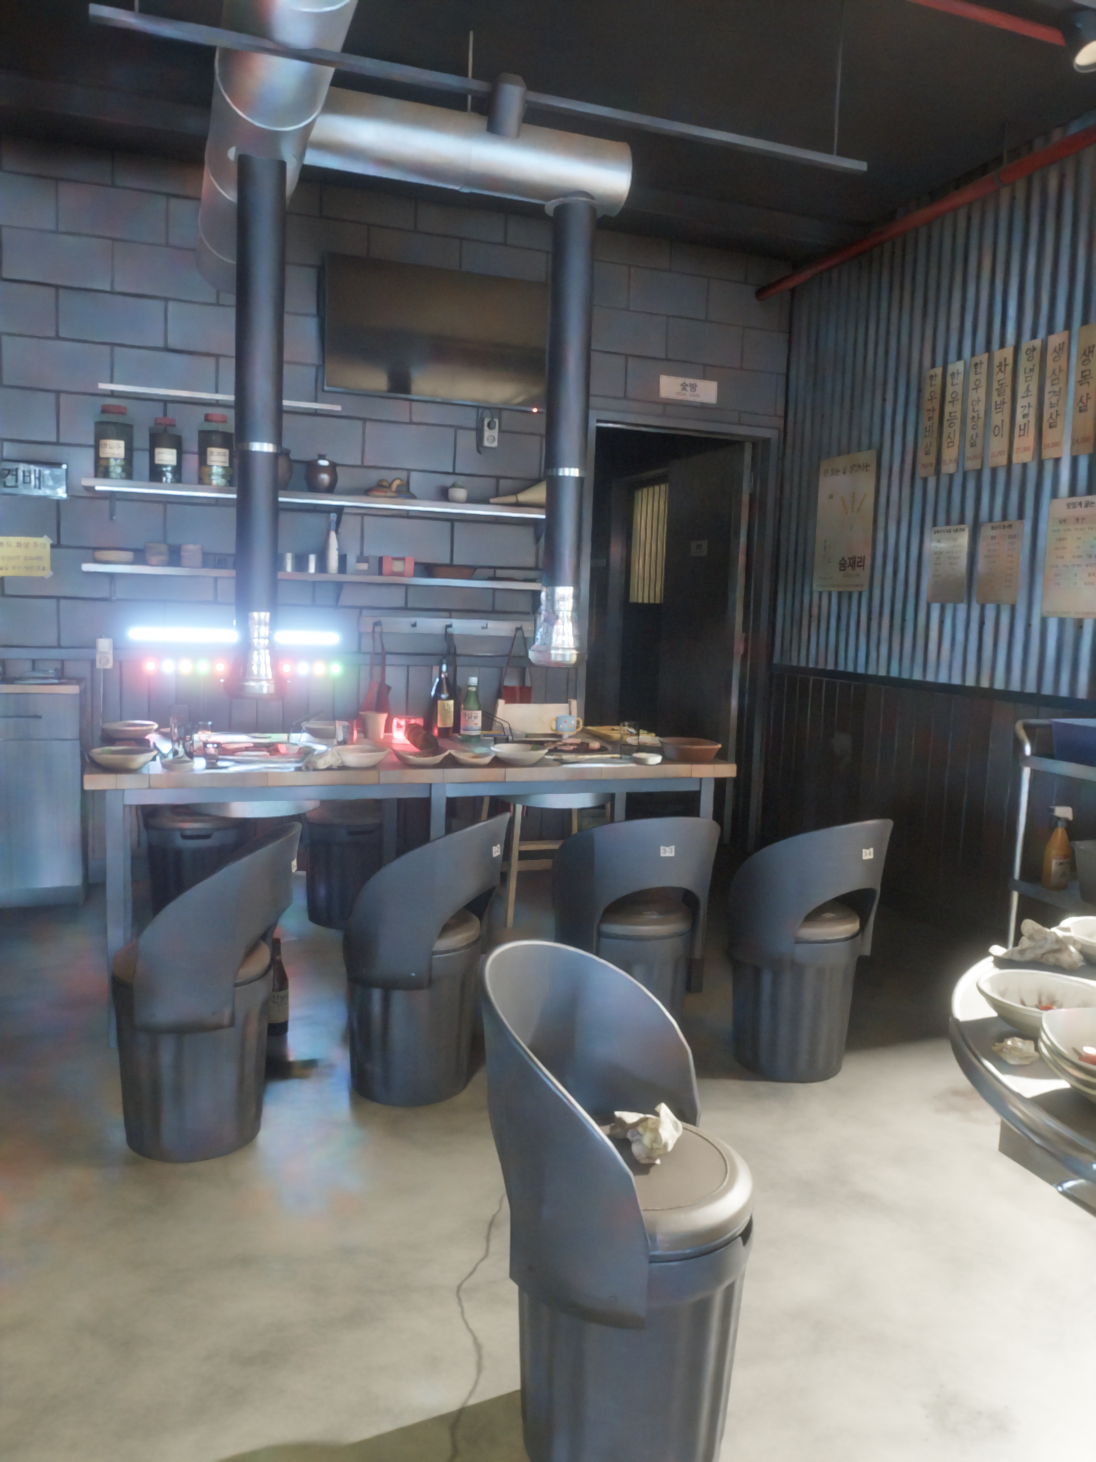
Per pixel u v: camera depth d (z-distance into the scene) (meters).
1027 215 3.759
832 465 4.863
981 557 3.978
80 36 3.265
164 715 4.431
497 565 4.840
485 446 4.736
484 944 2.750
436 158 3.106
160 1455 1.481
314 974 3.447
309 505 4.534
